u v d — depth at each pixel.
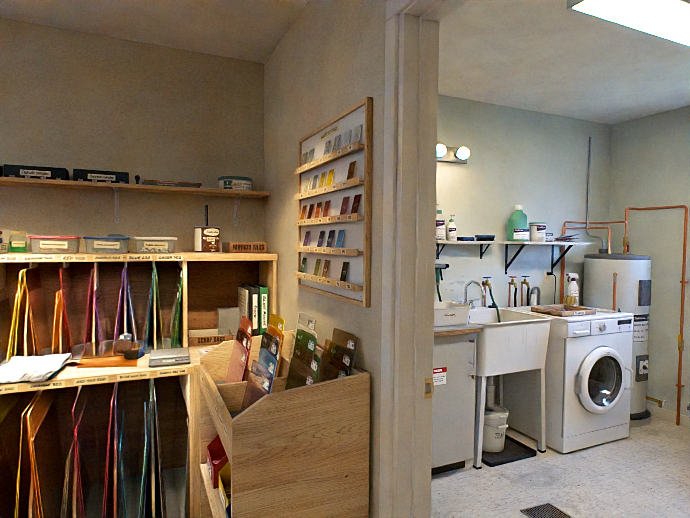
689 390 3.460
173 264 2.518
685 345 3.483
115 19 2.186
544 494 2.520
